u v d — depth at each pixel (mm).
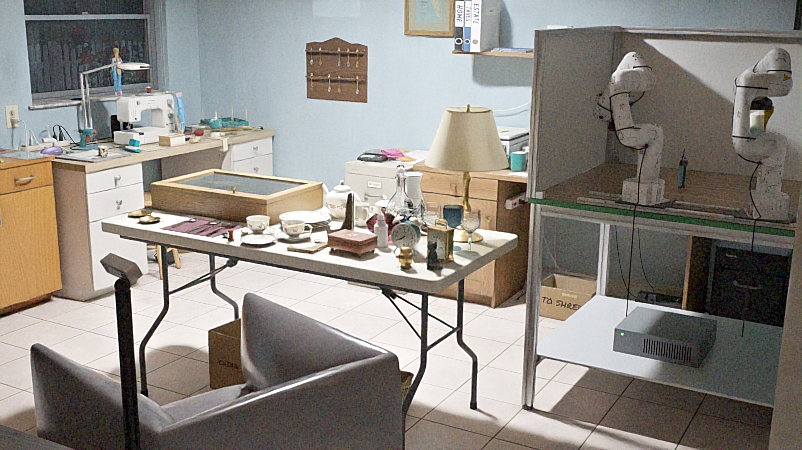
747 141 3022
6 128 4988
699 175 3955
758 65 3117
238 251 3257
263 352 2564
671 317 3781
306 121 5922
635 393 3836
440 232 3063
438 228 3071
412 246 3142
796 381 2299
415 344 4347
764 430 3519
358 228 3523
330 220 3539
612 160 4230
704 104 3998
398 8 5422
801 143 3831
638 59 3274
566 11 4927
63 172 4748
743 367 3528
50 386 2258
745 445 3397
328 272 3078
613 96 3220
